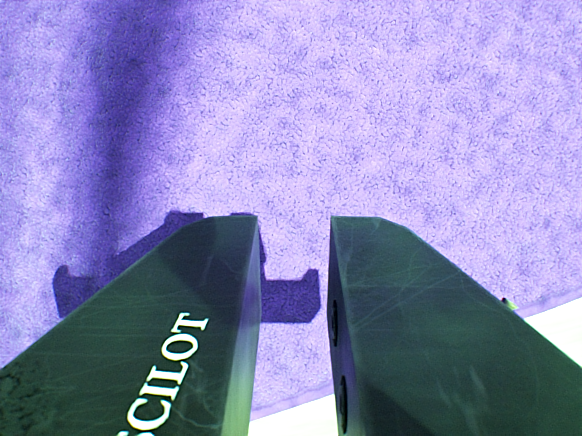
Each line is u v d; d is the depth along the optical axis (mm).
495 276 247
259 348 257
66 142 244
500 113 234
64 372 54
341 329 71
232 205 246
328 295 98
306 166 242
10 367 54
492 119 234
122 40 236
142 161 244
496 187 240
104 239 251
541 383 51
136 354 57
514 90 232
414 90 234
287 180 243
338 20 230
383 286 71
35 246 253
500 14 226
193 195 246
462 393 50
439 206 242
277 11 230
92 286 255
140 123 241
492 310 65
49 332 61
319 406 266
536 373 53
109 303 67
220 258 79
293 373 259
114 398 50
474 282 71
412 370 54
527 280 246
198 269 76
